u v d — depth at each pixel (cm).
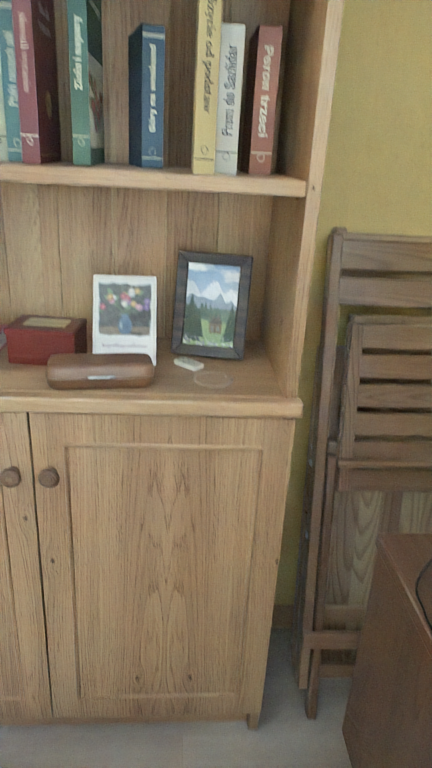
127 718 114.0
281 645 134.9
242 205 101.2
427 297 103.2
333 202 102.9
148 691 106.2
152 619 99.4
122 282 95.4
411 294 102.8
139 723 114.8
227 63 76.9
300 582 123.9
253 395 86.1
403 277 105.9
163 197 99.9
